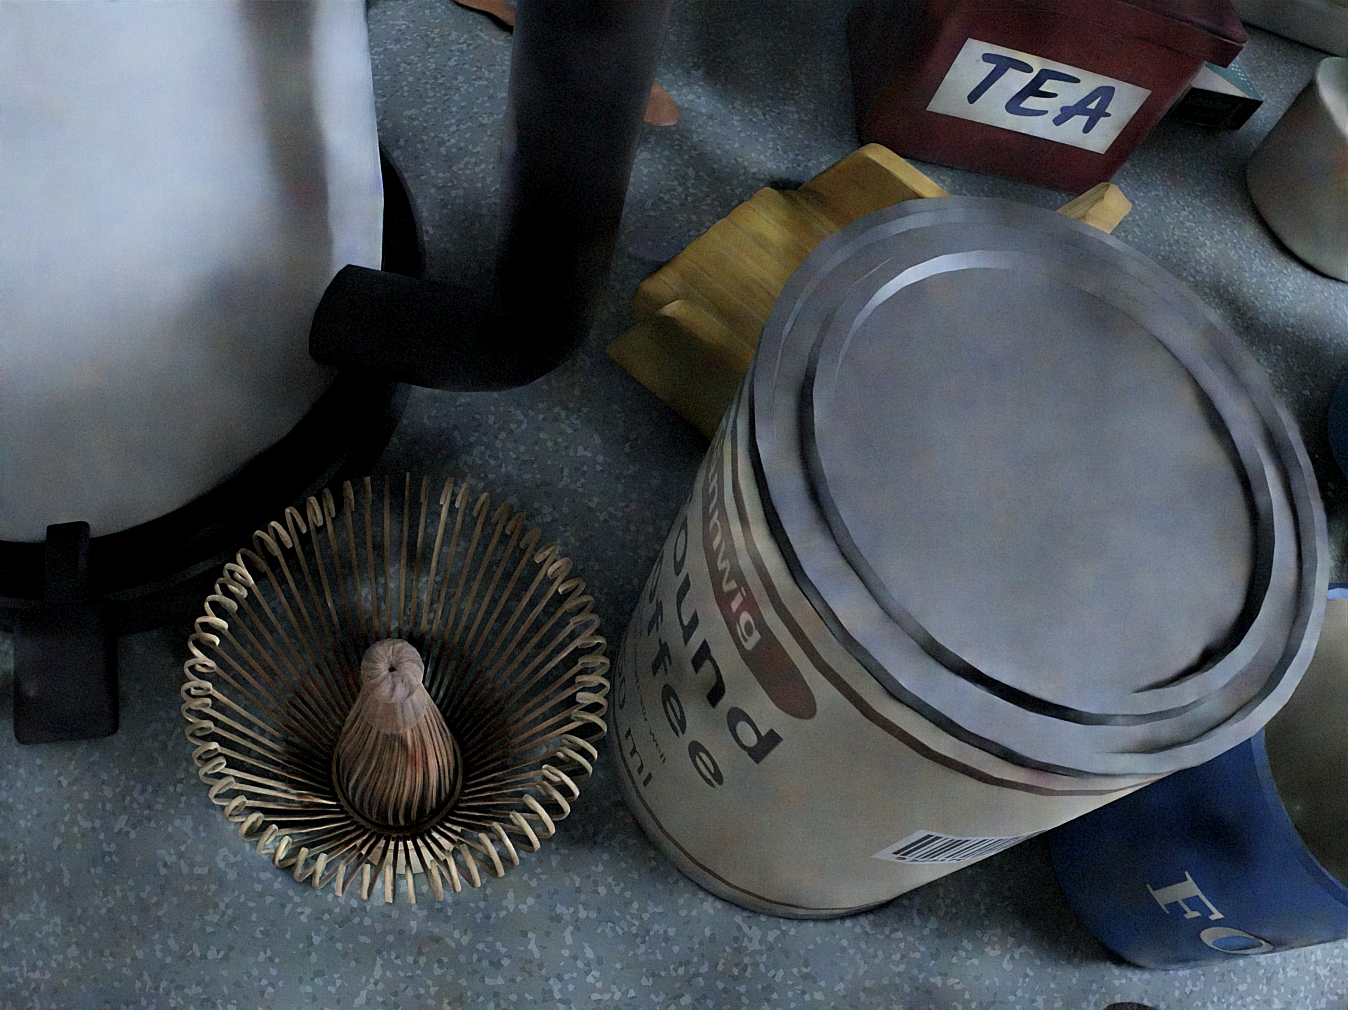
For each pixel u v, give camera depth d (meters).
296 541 0.171
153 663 0.235
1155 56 0.342
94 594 0.214
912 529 0.163
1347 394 0.385
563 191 0.171
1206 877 0.246
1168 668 0.170
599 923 0.256
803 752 0.182
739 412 0.166
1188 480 0.187
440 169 0.315
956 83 0.350
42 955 0.200
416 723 0.170
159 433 0.196
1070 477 0.177
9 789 0.209
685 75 0.366
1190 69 0.348
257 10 0.144
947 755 0.160
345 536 0.266
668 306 0.290
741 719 0.190
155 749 0.229
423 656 0.263
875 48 0.367
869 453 0.165
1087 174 0.399
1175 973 0.307
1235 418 0.194
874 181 0.341
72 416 0.176
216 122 0.153
